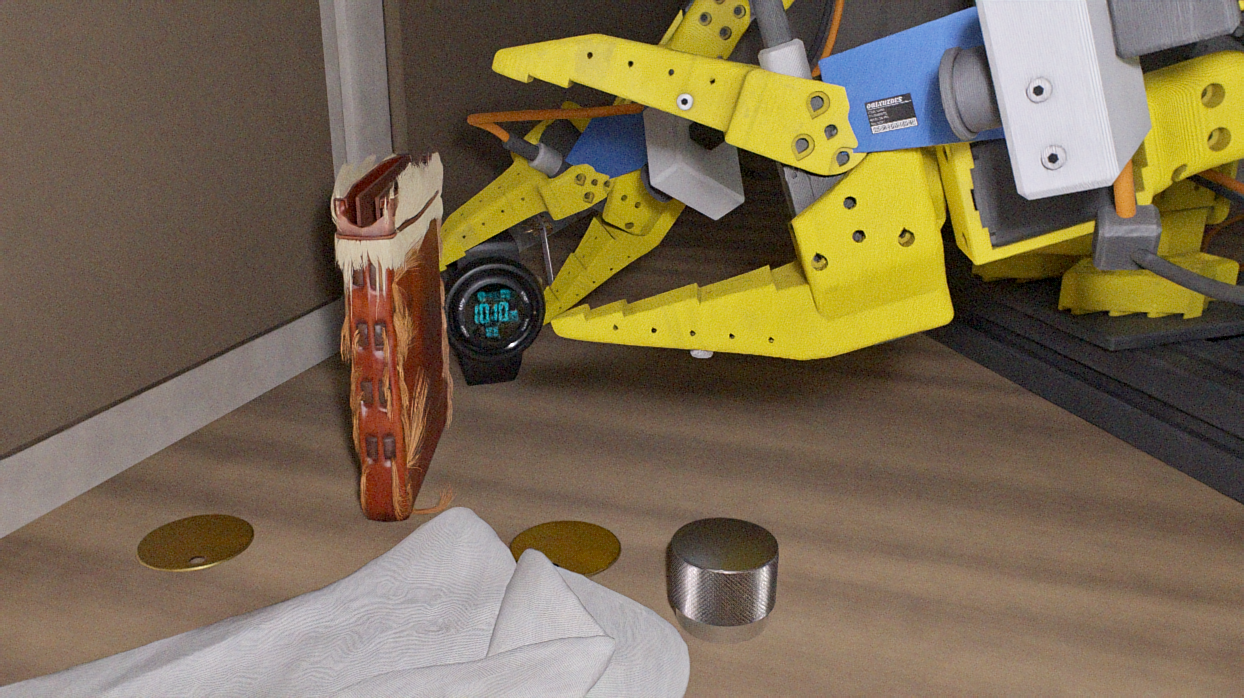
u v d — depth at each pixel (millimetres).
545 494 398
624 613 316
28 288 351
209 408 456
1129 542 367
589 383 504
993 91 184
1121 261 227
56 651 305
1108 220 223
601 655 275
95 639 310
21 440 356
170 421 435
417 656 294
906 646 310
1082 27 164
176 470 414
